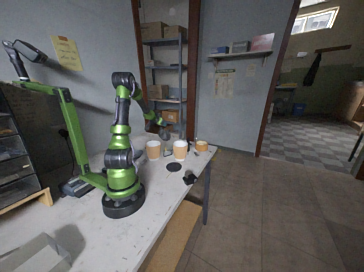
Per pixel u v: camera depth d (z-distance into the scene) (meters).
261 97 2.354
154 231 0.590
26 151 0.619
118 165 0.602
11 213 0.704
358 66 4.582
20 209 0.718
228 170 2.271
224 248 1.310
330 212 1.700
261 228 1.479
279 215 1.616
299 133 3.688
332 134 3.634
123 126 0.610
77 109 1.024
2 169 0.643
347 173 2.320
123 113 0.628
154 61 2.638
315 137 3.474
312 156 2.719
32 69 0.840
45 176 0.914
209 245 1.324
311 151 2.882
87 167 0.749
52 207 0.714
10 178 0.619
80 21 0.986
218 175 2.157
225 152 2.786
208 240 1.358
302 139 3.369
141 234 0.582
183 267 1.194
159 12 2.668
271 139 3.357
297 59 4.981
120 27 1.206
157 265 1.028
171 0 2.534
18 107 0.819
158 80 3.061
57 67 0.916
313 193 1.925
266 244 1.360
